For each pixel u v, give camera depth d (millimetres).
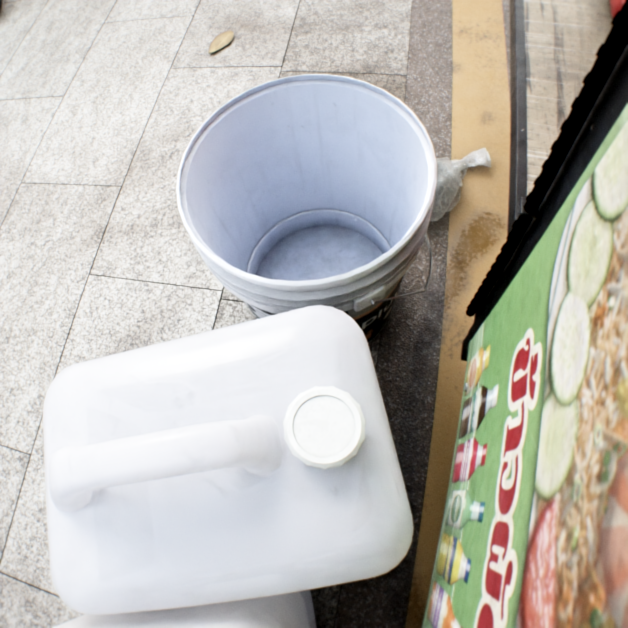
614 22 186
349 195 789
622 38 186
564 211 257
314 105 630
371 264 474
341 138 675
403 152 596
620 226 182
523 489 243
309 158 728
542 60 543
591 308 200
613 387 167
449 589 349
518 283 340
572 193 246
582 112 229
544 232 298
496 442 319
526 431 260
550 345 248
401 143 589
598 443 170
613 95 206
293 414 370
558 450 208
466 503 366
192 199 588
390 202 712
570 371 213
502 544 255
